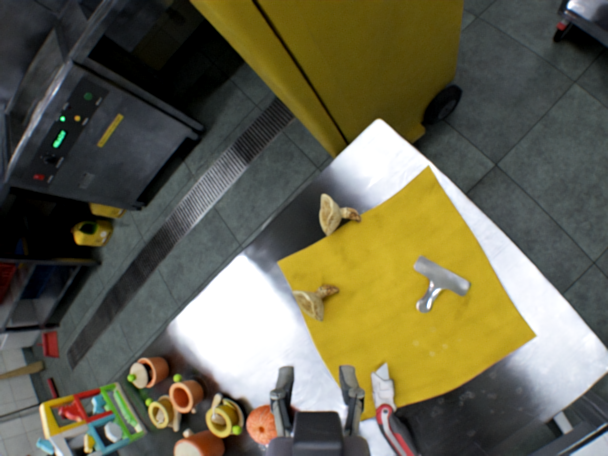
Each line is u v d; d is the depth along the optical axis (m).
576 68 1.026
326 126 0.771
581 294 0.935
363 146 0.462
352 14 0.521
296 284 0.470
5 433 1.661
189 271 1.646
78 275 2.102
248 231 1.531
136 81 1.448
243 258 0.516
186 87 1.892
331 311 0.443
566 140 1.024
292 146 1.504
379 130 0.456
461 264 0.384
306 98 0.636
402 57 0.756
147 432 0.551
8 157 1.120
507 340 0.345
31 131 1.015
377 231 0.435
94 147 1.286
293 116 1.525
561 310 0.325
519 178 1.087
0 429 1.650
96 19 0.924
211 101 1.775
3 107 1.297
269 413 0.421
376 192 0.445
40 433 1.883
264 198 1.522
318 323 0.448
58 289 1.909
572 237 0.978
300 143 1.489
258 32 0.435
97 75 1.068
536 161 1.066
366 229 0.441
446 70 0.951
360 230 0.444
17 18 1.060
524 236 1.053
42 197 1.906
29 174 1.129
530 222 1.050
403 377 0.389
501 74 1.158
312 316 0.447
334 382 0.426
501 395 0.337
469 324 0.368
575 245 0.969
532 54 1.109
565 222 0.995
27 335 2.184
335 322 0.438
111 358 1.833
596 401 0.334
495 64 1.172
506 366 0.341
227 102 1.721
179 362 0.541
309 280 0.463
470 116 1.193
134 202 1.757
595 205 0.954
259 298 0.493
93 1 1.163
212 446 0.448
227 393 0.491
